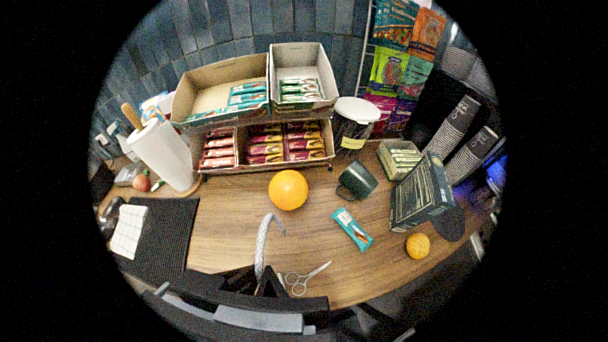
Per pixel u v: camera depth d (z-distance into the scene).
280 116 0.314
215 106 0.337
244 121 0.314
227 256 0.256
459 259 0.622
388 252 0.246
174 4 0.159
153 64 0.271
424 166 0.221
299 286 0.217
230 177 0.418
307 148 0.385
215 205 0.349
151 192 0.364
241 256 0.259
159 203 0.326
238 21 0.262
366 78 0.444
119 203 0.304
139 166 0.413
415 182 0.241
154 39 0.211
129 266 0.163
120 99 0.297
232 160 0.355
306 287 0.215
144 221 0.273
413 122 0.535
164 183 0.390
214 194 0.374
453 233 0.228
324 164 0.445
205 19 0.230
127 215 0.259
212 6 0.207
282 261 0.256
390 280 0.200
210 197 0.366
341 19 0.282
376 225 0.298
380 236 0.277
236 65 0.308
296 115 0.318
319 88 0.344
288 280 0.226
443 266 0.646
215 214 0.330
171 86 0.358
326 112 0.316
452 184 0.314
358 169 0.324
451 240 0.216
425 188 0.199
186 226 0.289
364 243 0.259
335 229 0.303
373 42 0.311
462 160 0.256
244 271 0.075
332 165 0.441
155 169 0.260
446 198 0.143
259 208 0.347
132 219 0.258
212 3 0.200
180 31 0.231
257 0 0.224
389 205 0.331
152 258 0.204
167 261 0.211
